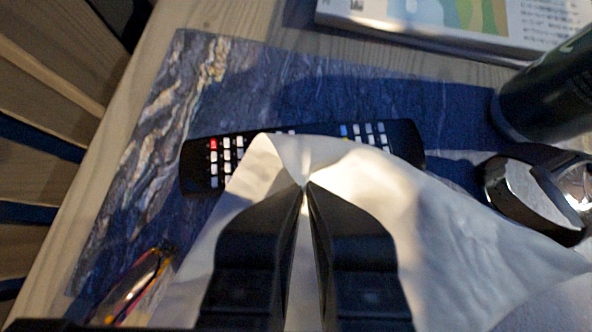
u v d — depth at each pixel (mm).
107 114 201
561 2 231
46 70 175
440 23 217
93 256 169
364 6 219
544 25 221
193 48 222
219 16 235
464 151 204
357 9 218
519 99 180
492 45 217
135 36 278
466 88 222
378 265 68
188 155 177
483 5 225
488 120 214
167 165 190
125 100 206
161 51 221
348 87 217
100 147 193
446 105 216
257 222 81
